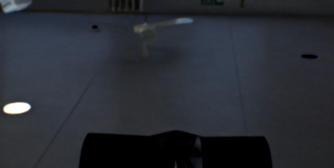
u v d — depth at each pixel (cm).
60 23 668.0
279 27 648.1
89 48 553.1
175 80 453.5
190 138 19.8
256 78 459.0
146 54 522.9
